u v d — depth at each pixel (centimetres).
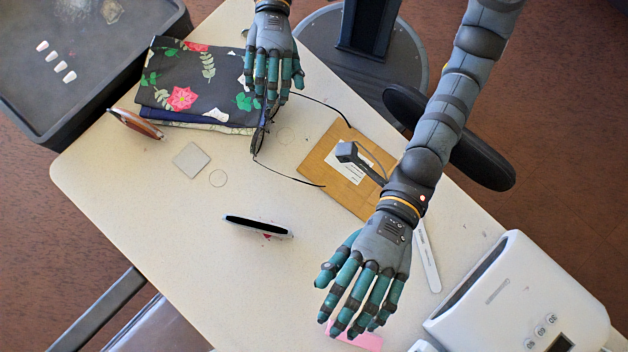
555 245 169.3
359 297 60.7
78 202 94.8
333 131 96.4
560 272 85.2
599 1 183.5
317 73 99.0
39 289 166.5
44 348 163.6
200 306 91.8
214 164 96.0
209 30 100.4
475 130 175.6
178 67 97.2
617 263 168.4
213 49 98.9
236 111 95.7
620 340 91.0
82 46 98.3
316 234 93.9
